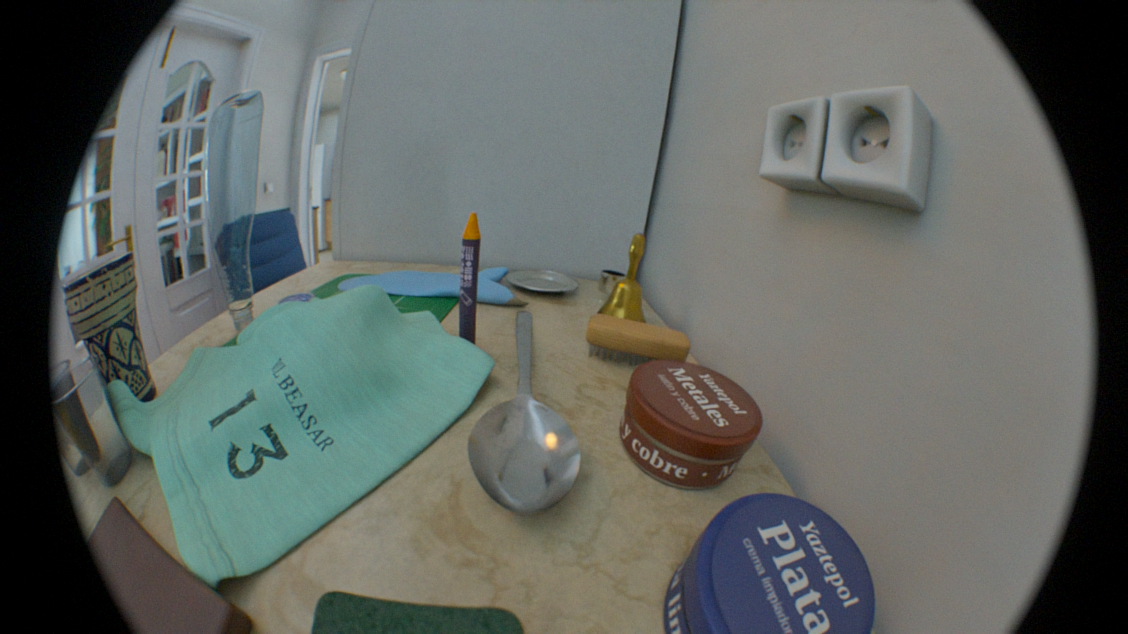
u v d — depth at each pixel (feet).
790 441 0.632
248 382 0.445
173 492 0.185
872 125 0.314
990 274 0.165
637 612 0.317
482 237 1.642
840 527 0.302
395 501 0.408
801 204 0.622
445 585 0.312
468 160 1.439
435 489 0.450
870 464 0.394
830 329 0.547
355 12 2.944
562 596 0.332
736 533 0.308
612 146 1.477
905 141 0.235
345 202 1.424
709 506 0.497
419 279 1.293
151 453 0.189
